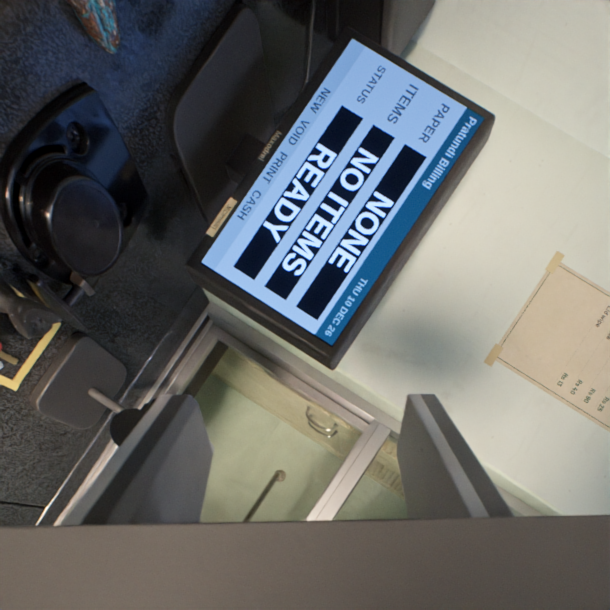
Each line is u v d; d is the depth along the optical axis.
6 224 0.360
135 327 0.566
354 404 0.665
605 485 0.607
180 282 0.592
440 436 0.076
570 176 0.623
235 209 0.482
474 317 0.620
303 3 0.499
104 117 0.371
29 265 0.398
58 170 0.355
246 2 0.436
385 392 0.619
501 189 0.625
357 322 0.476
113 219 0.412
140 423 0.078
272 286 0.477
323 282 0.475
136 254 0.498
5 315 0.406
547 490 0.609
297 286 0.476
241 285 0.478
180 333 0.658
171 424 0.079
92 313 0.492
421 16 0.543
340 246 0.476
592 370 0.612
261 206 0.481
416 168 0.477
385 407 0.644
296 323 0.475
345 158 0.480
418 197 0.476
